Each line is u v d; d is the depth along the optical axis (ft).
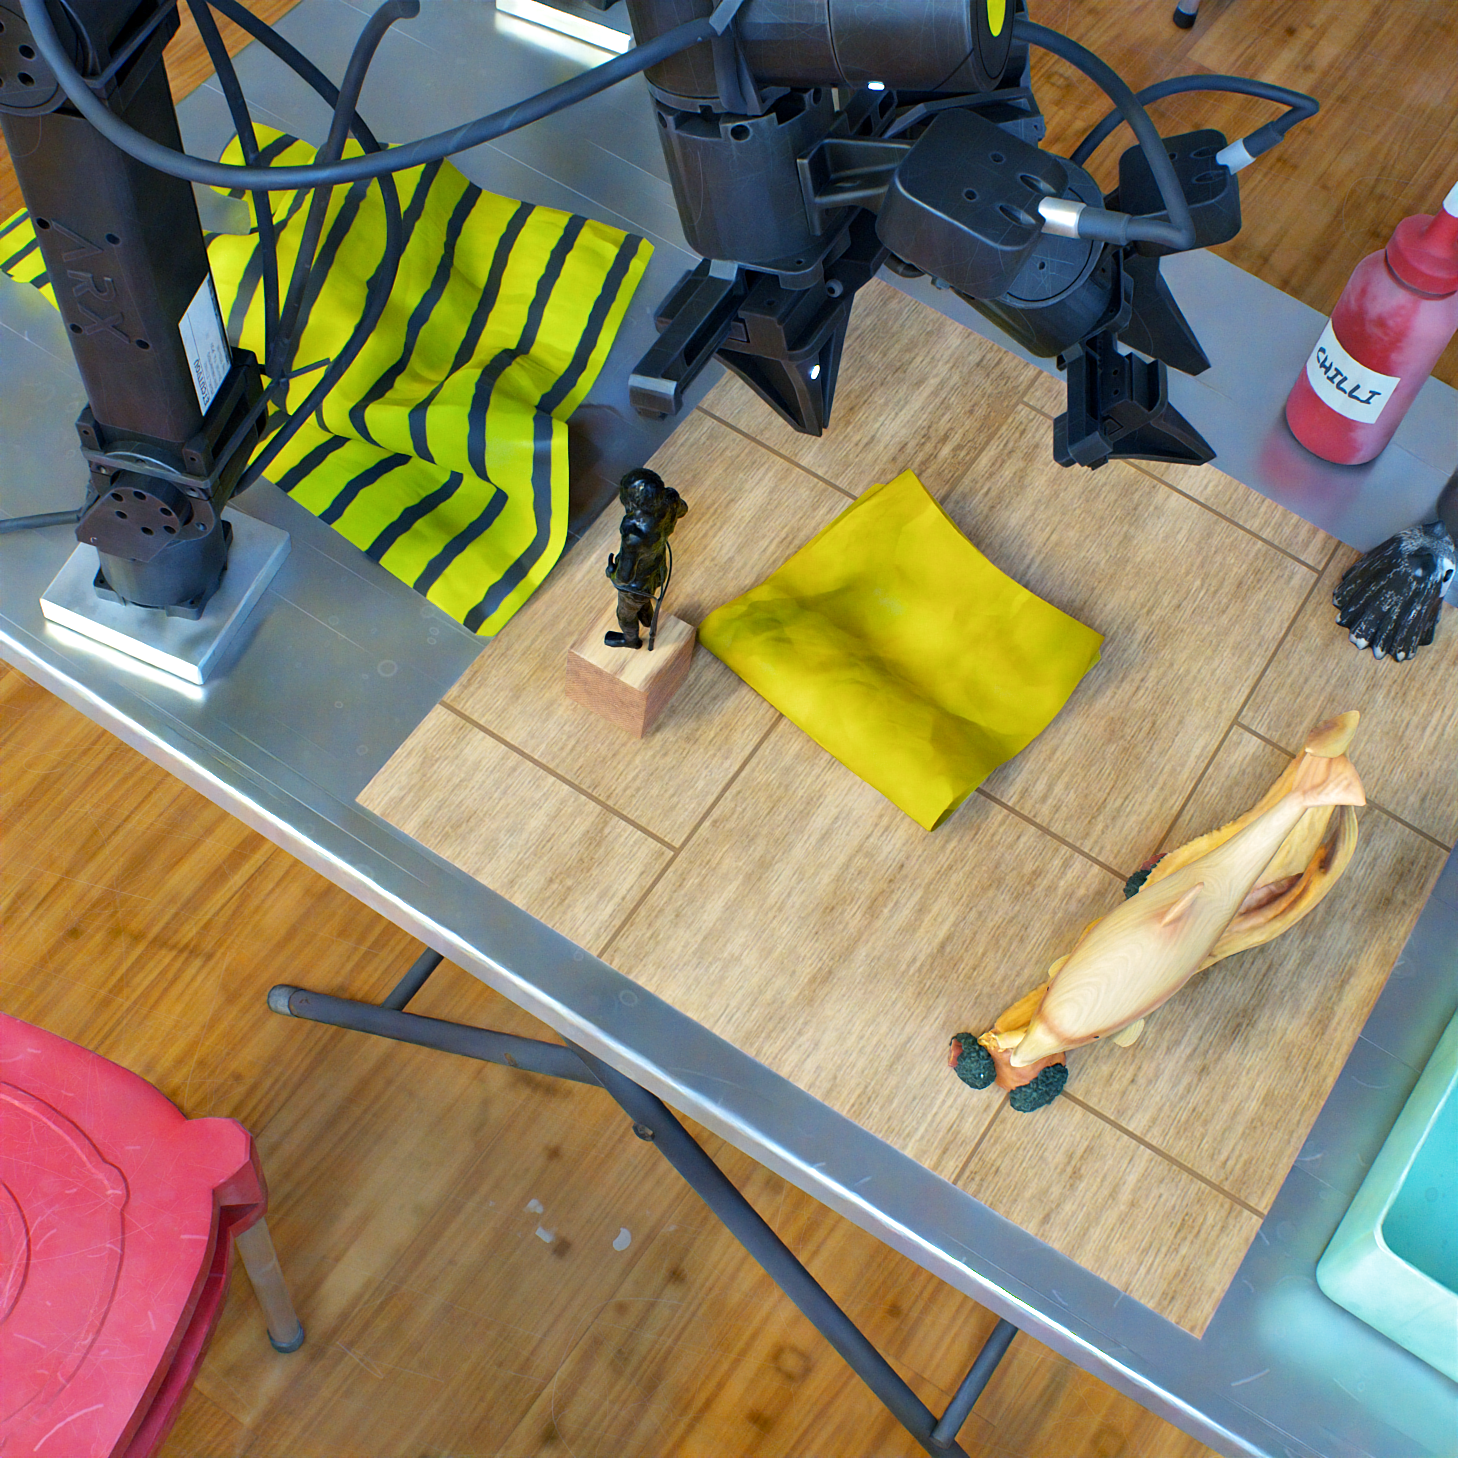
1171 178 2.032
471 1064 5.575
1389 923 3.308
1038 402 3.752
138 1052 5.475
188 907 5.697
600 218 3.853
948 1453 4.922
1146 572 3.593
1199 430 3.772
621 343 3.709
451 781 3.236
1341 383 3.590
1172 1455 5.269
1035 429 3.720
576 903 3.160
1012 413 3.732
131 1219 3.739
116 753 5.901
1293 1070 3.161
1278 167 7.660
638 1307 5.305
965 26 1.883
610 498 3.537
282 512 3.448
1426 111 7.936
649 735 3.318
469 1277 5.291
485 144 3.914
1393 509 3.738
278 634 3.333
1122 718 3.439
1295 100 2.713
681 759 3.303
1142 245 2.852
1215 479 3.714
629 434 3.611
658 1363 5.240
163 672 3.274
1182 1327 2.942
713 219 2.171
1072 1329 2.927
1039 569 3.568
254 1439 5.021
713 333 2.206
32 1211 3.722
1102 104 7.708
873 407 3.700
